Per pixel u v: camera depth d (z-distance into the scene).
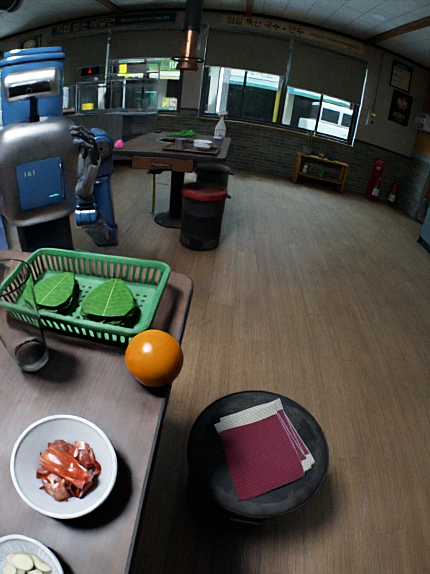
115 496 0.247
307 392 1.221
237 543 0.674
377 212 3.761
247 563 0.614
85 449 0.270
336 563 0.588
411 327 1.662
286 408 0.663
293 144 4.222
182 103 3.996
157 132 2.552
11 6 1.450
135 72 3.589
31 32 3.103
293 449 0.557
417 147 3.732
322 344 1.484
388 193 4.332
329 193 4.110
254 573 0.583
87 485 0.240
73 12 2.740
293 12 2.660
